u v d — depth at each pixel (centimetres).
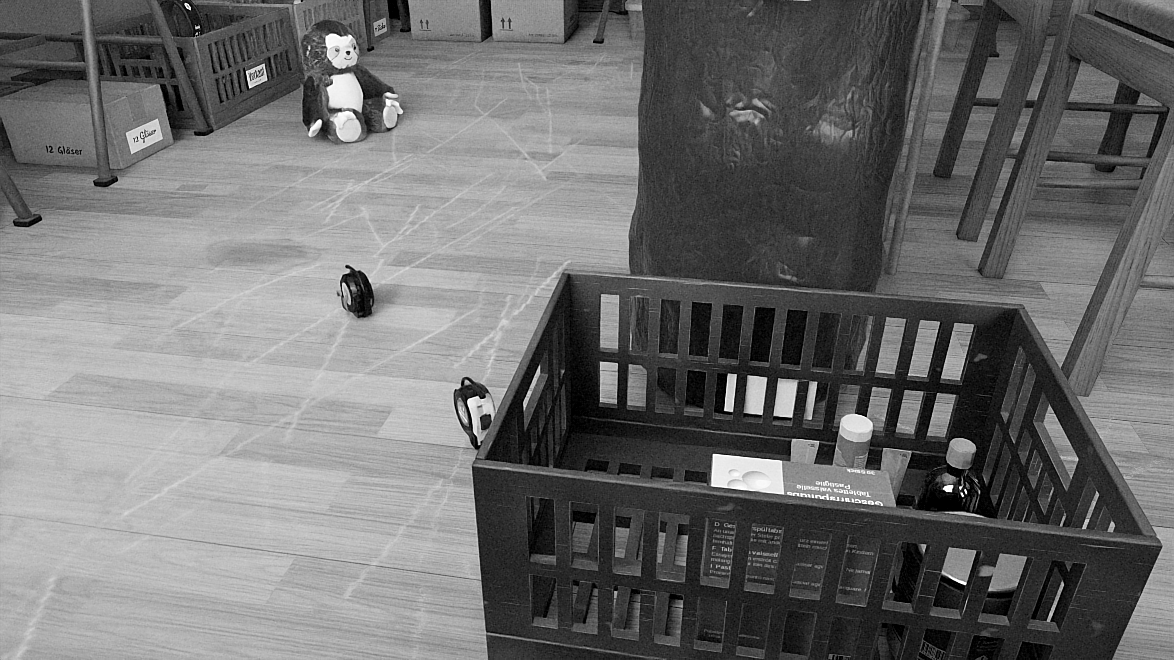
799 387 94.3
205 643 77.7
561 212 170.3
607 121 227.6
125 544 88.8
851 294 87.8
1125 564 57.2
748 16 83.0
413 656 76.4
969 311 86.4
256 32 254.4
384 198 177.3
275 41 244.3
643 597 66.8
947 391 91.2
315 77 208.0
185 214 169.5
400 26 351.4
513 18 317.2
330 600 82.1
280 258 151.2
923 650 70.4
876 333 89.4
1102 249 154.3
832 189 91.0
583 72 278.1
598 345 96.3
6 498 95.1
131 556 87.3
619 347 95.9
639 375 117.4
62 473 98.9
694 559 63.9
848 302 88.2
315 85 207.3
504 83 265.0
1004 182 185.5
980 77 176.6
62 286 141.5
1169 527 90.9
